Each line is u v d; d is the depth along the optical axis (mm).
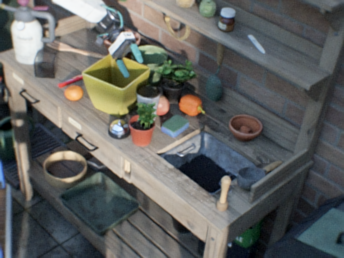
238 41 1835
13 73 2357
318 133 1900
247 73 2071
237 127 2082
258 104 2097
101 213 2589
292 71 1708
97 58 2430
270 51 1797
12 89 2466
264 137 2073
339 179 1954
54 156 2814
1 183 2737
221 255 1828
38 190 2765
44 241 2713
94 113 2111
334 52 1683
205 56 2203
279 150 2019
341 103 1816
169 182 1841
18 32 2254
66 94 2142
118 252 2422
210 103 2223
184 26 2222
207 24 1914
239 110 2130
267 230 2360
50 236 2741
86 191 2695
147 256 2417
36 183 2741
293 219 2214
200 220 1802
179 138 2030
